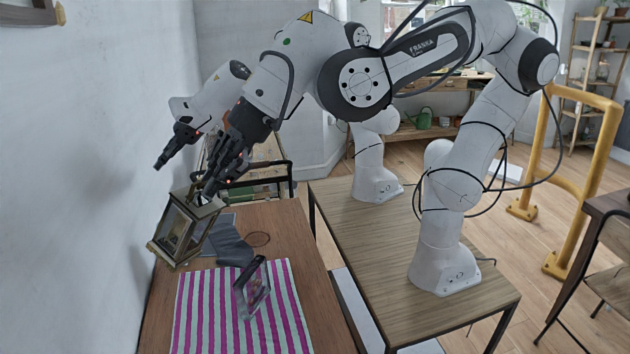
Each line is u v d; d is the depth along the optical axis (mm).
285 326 671
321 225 2383
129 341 589
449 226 784
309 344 627
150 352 598
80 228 491
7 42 324
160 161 798
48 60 415
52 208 411
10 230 309
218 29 2314
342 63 417
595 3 2803
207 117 752
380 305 839
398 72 433
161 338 634
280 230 987
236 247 914
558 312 1209
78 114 521
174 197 516
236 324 676
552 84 1863
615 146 3108
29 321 312
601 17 2534
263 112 504
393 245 1062
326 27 479
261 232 981
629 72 2877
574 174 2884
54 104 436
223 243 928
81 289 454
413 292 871
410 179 2950
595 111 3212
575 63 3098
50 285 371
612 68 3047
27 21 331
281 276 810
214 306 723
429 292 865
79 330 417
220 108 750
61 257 414
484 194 2647
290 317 693
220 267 846
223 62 2433
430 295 855
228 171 504
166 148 766
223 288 776
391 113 1114
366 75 416
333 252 2109
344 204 1303
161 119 1152
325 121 2879
